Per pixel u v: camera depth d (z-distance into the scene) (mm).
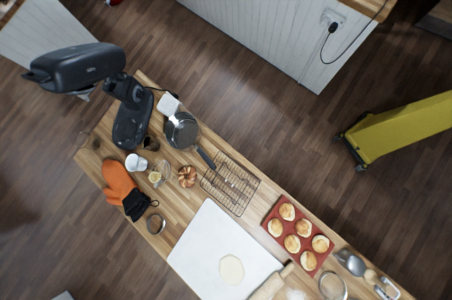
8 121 2304
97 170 1050
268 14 1536
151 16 2337
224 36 2162
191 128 1023
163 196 980
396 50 1901
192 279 881
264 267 855
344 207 1700
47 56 597
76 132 2166
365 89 1867
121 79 867
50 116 2247
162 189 987
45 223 2009
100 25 2407
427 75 1823
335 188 1737
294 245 810
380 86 1855
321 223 871
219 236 901
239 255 876
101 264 1862
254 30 1799
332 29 1202
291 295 833
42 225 2009
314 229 838
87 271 1865
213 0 1859
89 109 2201
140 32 2313
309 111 1893
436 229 1591
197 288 871
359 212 1679
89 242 1916
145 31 2306
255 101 1978
